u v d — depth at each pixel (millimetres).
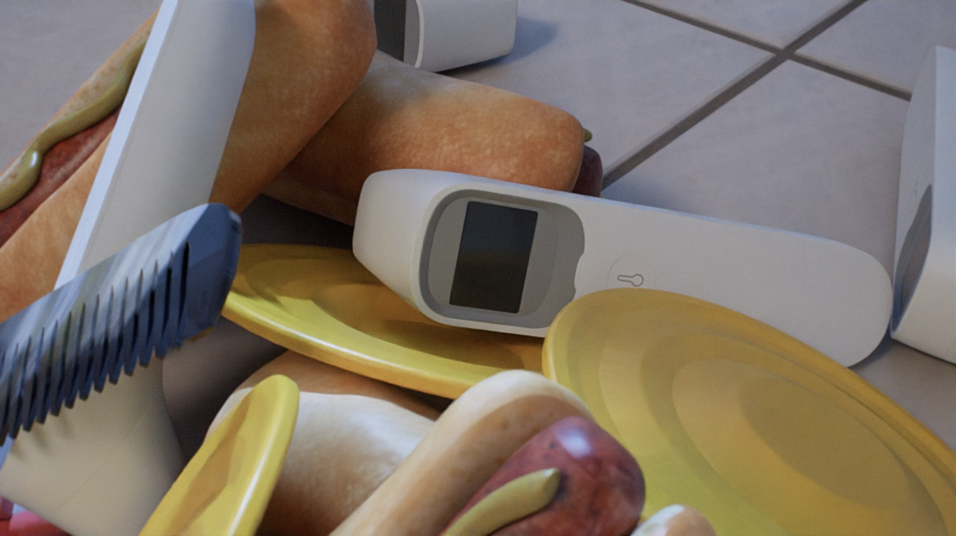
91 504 291
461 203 327
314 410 269
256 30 332
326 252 377
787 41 520
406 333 339
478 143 363
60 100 501
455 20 485
